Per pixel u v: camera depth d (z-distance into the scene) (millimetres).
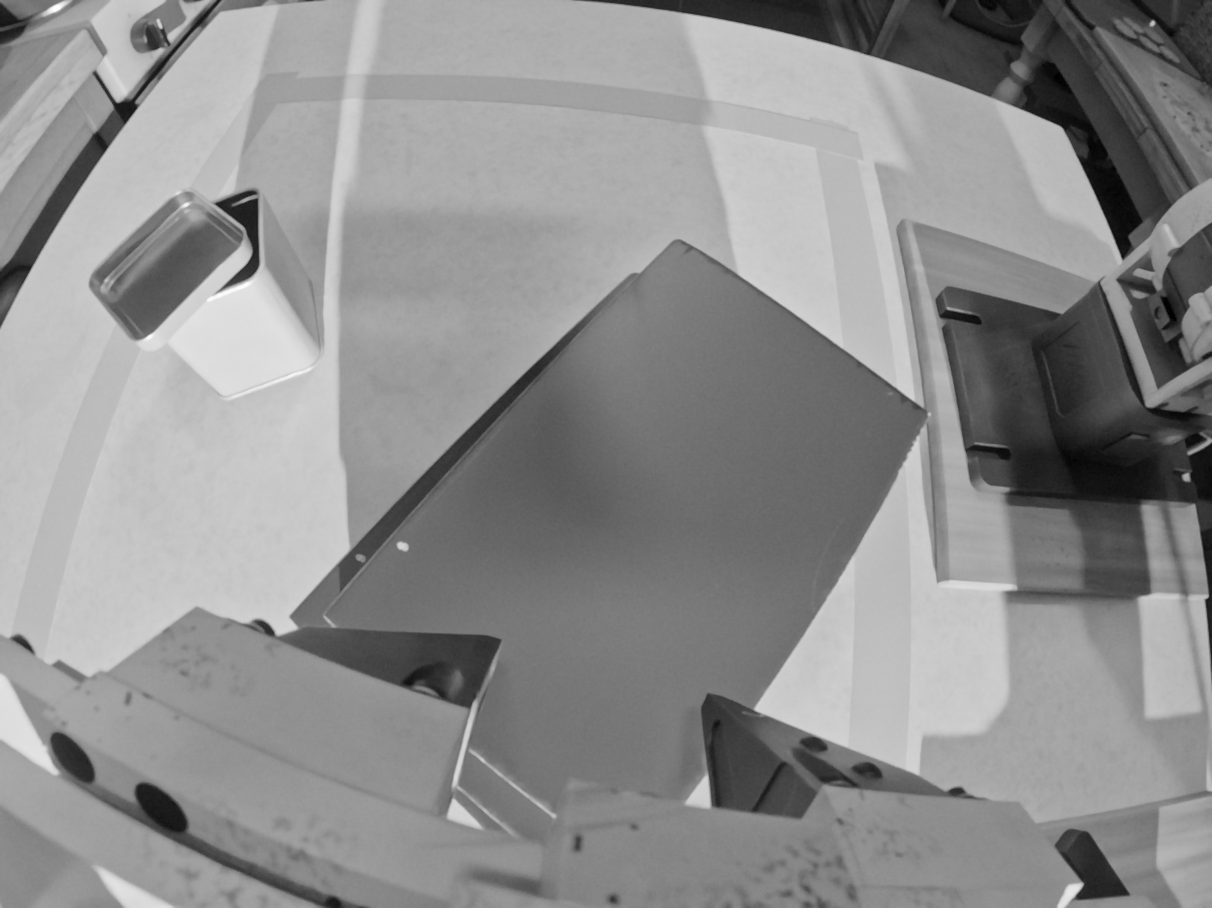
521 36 409
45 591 238
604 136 366
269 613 249
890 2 1404
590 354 193
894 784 85
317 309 304
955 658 260
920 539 281
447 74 386
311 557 260
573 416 185
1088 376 256
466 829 52
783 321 204
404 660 91
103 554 249
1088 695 254
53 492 257
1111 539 275
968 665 259
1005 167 401
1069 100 1186
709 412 189
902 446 188
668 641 164
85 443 269
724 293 206
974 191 382
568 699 157
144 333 209
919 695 253
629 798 51
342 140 356
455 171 347
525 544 171
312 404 286
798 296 328
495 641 132
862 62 433
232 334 243
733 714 120
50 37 348
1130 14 898
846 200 361
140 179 342
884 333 324
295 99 373
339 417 285
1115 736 245
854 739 245
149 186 339
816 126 388
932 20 2064
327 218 330
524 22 417
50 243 319
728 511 178
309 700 64
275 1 559
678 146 367
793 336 202
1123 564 270
